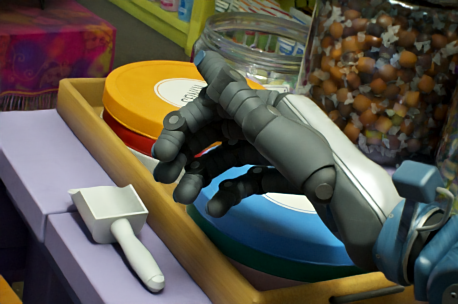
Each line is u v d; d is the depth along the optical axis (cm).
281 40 340.3
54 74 258.3
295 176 65.3
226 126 75.0
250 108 67.8
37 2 273.7
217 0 369.3
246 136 67.8
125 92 102.5
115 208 90.0
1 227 114.3
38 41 249.6
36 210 90.9
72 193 87.5
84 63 263.5
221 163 76.7
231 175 88.2
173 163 74.3
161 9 397.5
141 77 107.7
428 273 59.9
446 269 57.3
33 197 91.6
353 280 79.8
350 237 63.5
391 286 82.5
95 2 430.3
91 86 111.3
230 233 81.1
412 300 85.2
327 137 66.3
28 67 251.1
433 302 59.7
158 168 74.3
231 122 74.8
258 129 66.8
